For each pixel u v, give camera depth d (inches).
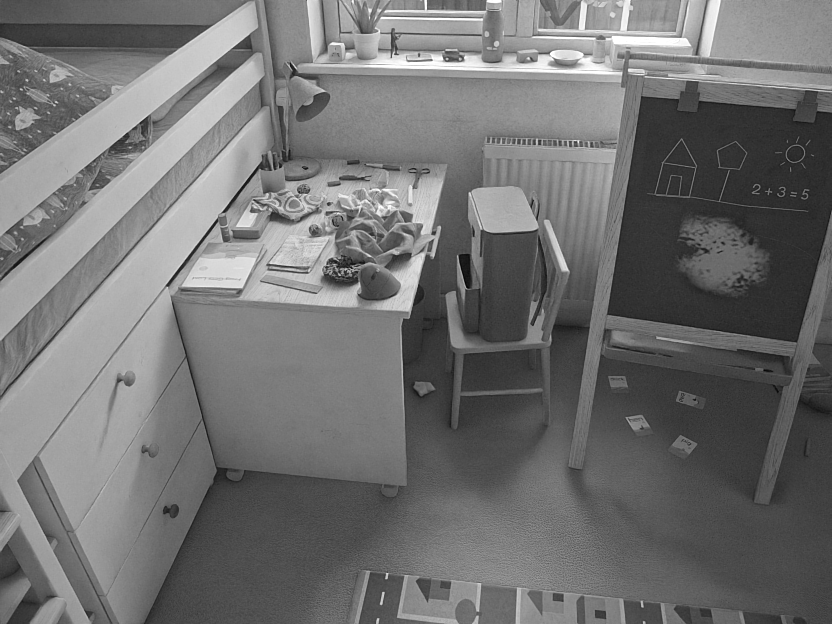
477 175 94.72
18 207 45.55
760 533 75.48
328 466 78.94
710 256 71.03
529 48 90.44
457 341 82.25
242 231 75.71
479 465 84.08
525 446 86.41
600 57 86.76
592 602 68.97
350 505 79.60
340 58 89.08
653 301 74.20
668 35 88.02
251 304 66.98
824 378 93.57
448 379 96.62
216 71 86.12
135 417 62.24
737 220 69.23
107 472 58.25
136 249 61.61
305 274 70.31
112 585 60.07
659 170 69.60
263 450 78.92
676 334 74.53
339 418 74.33
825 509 77.81
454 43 91.38
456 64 87.37
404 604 69.18
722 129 66.80
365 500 80.14
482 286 78.42
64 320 52.65
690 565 72.52
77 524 54.42
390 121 92.05
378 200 81.68
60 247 50.19
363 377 70.54
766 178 67.21
